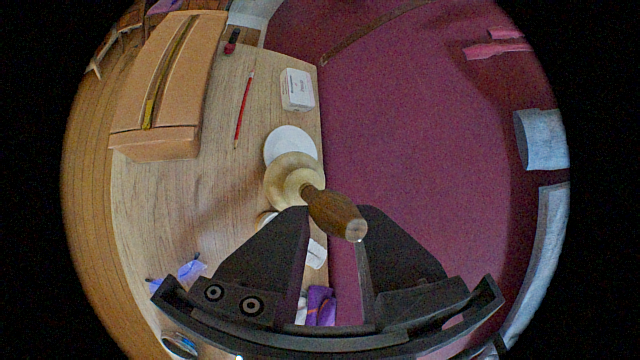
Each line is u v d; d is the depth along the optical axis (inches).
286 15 25.57
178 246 7.45
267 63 11.93
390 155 10.20
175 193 7.76
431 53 6.59
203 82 5.62
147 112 3.83
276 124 12.25
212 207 9.18
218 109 9.62
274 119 12.17
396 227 3.31
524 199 3.05
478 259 5.10
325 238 14.12
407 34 7.49
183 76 4.94
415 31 6.89
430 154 7.98
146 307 4.48
